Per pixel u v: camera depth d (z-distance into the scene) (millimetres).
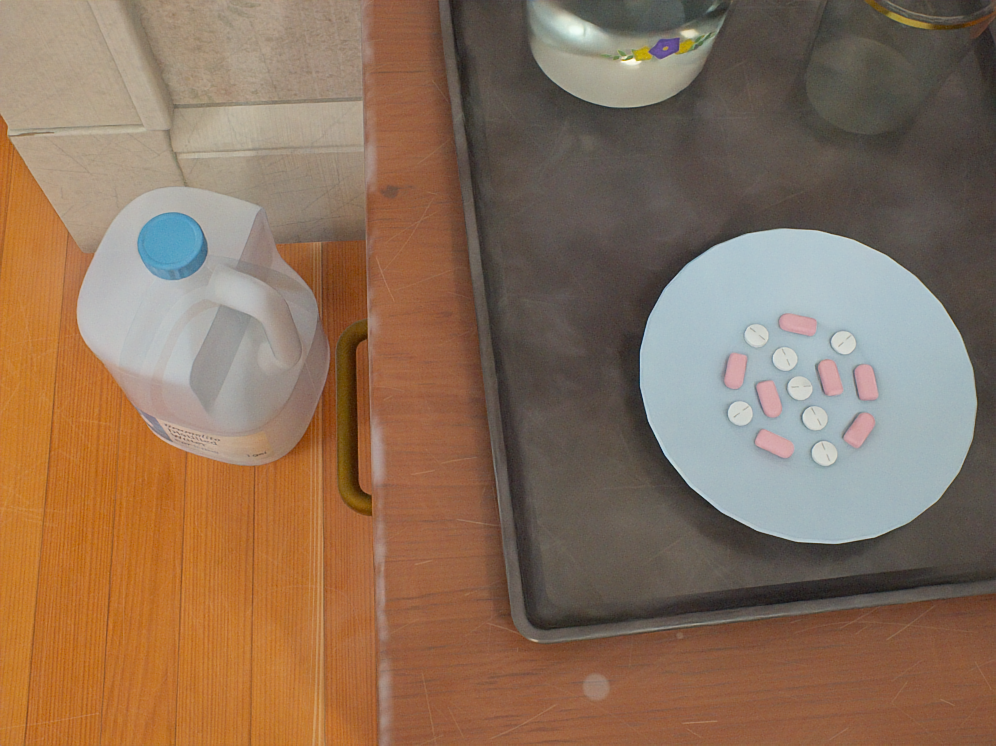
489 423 451
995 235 505
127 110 867
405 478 464
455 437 471
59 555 952
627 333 484
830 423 466
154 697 911
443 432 471
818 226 505
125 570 948
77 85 836
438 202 512
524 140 519
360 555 957
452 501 460
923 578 445
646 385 456
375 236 505
